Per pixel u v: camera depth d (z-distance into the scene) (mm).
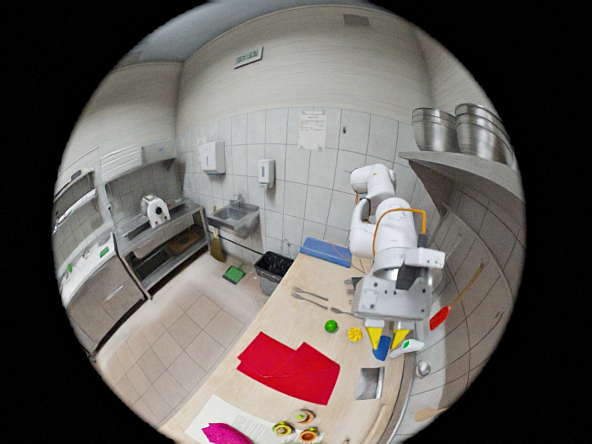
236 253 1996
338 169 970
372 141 771
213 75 885
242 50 649
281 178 1197
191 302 1360
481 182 94
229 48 641
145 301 1146
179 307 1259
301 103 831
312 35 427
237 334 1158
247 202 1478
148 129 1060
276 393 298
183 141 1511
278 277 1276
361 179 424
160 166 1504
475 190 206
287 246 1510
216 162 1265
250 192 1403
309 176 1089
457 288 257
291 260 1478
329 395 283
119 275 782
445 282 346
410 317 127
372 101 626
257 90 878
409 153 388
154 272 1363
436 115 201
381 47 299
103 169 521
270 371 374
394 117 613
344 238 1194
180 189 1978
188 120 1309
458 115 92
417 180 729
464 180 210
